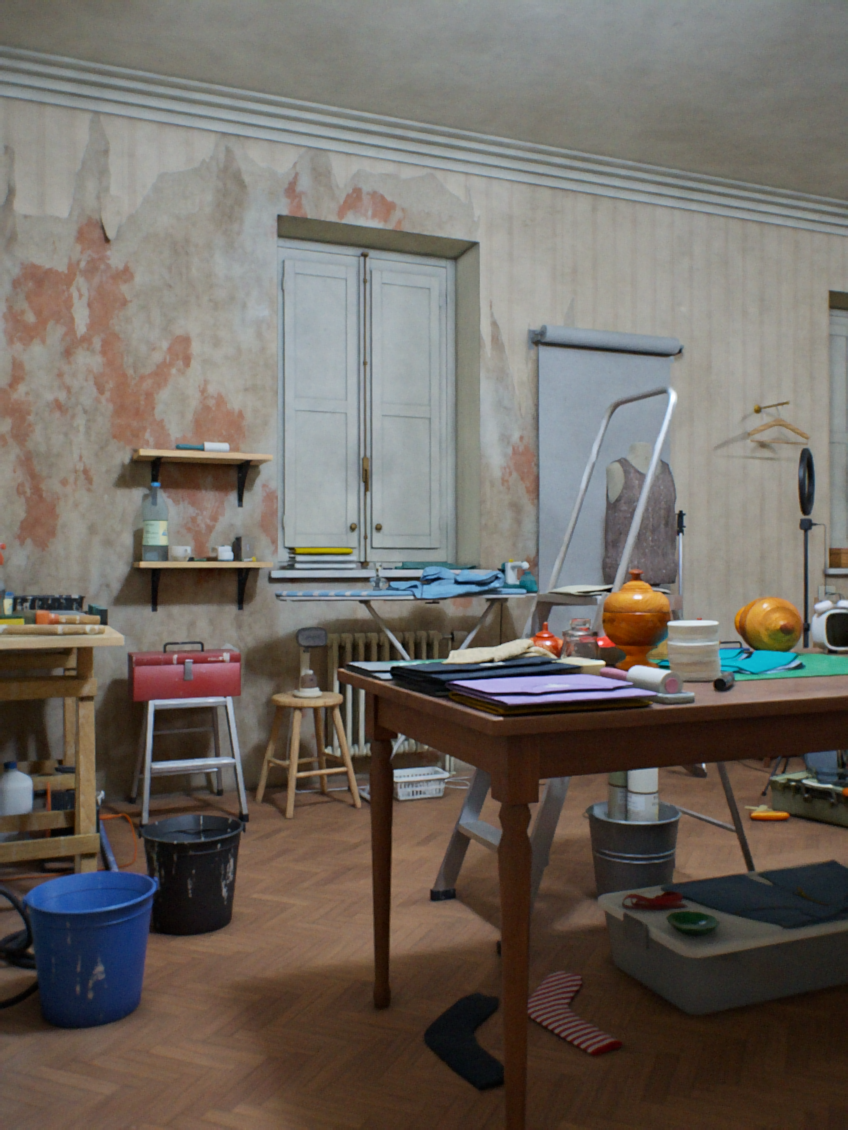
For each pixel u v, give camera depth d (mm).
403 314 4909
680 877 3108
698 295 5267
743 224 5382
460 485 4981
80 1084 1874
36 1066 1942
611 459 5024
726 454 5338
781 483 5483
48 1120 1753
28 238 3995
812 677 2061
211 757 4277
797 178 5141
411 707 1986
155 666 3838
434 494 4966
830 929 2257
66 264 4051
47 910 2078
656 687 1700
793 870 2654
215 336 4284
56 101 4023
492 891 2978
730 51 3867
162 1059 1969
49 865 3243
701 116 4427
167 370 4206
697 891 2473
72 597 3749
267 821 3795
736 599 5363
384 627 4161
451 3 3533
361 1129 1724
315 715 4165
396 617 4606
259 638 4358
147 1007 2201
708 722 1742
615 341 4941
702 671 1985
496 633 4805
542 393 4874
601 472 5002
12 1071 1923
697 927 2245
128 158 4145
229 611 4307
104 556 4108
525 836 1603
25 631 2600
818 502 5585
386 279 4868
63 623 3000
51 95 4015
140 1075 1907
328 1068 1932
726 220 5338
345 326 4793
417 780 4134
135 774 4056
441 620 4693
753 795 4209
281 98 4235
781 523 5483
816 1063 1949
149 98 4133
